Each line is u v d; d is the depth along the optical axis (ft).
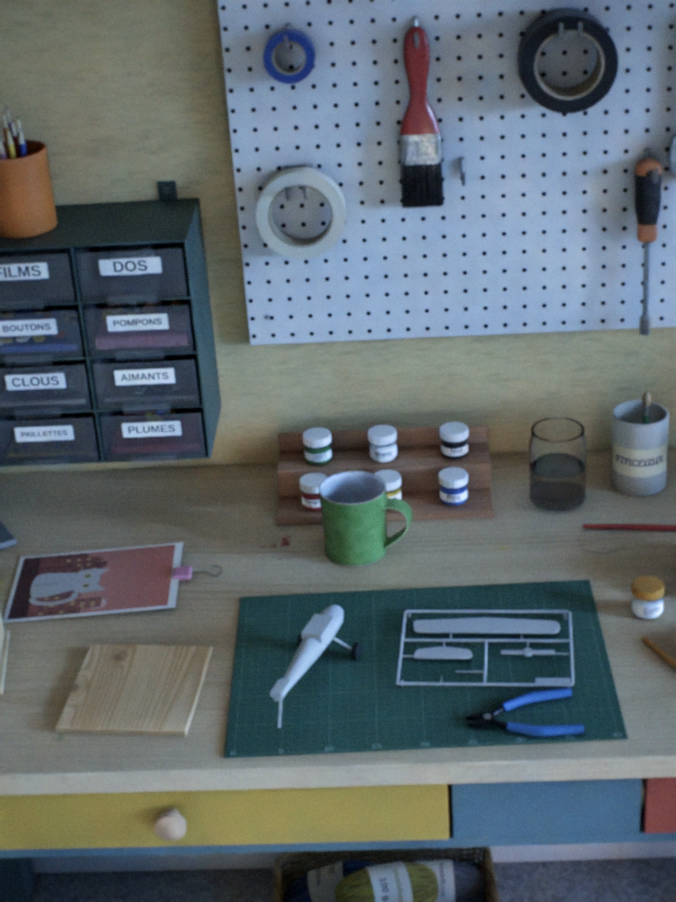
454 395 7.143
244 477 7.222
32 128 6.617
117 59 6.468
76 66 6.487
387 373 7.102
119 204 6.725
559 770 5.390
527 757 5.394
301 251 6.620
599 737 5.447
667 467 7.059
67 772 5.477
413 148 6.429
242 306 6.970
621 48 6.302
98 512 7.028
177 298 6.429
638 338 6.981
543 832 5.642
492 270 6.770
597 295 6.808
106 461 6.798
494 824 5.632
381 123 6.481
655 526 6.585
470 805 5.594
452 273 6.782
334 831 5.662
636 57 6.317
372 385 7.132
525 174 6.563
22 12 6.388
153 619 6.267
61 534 6.882
